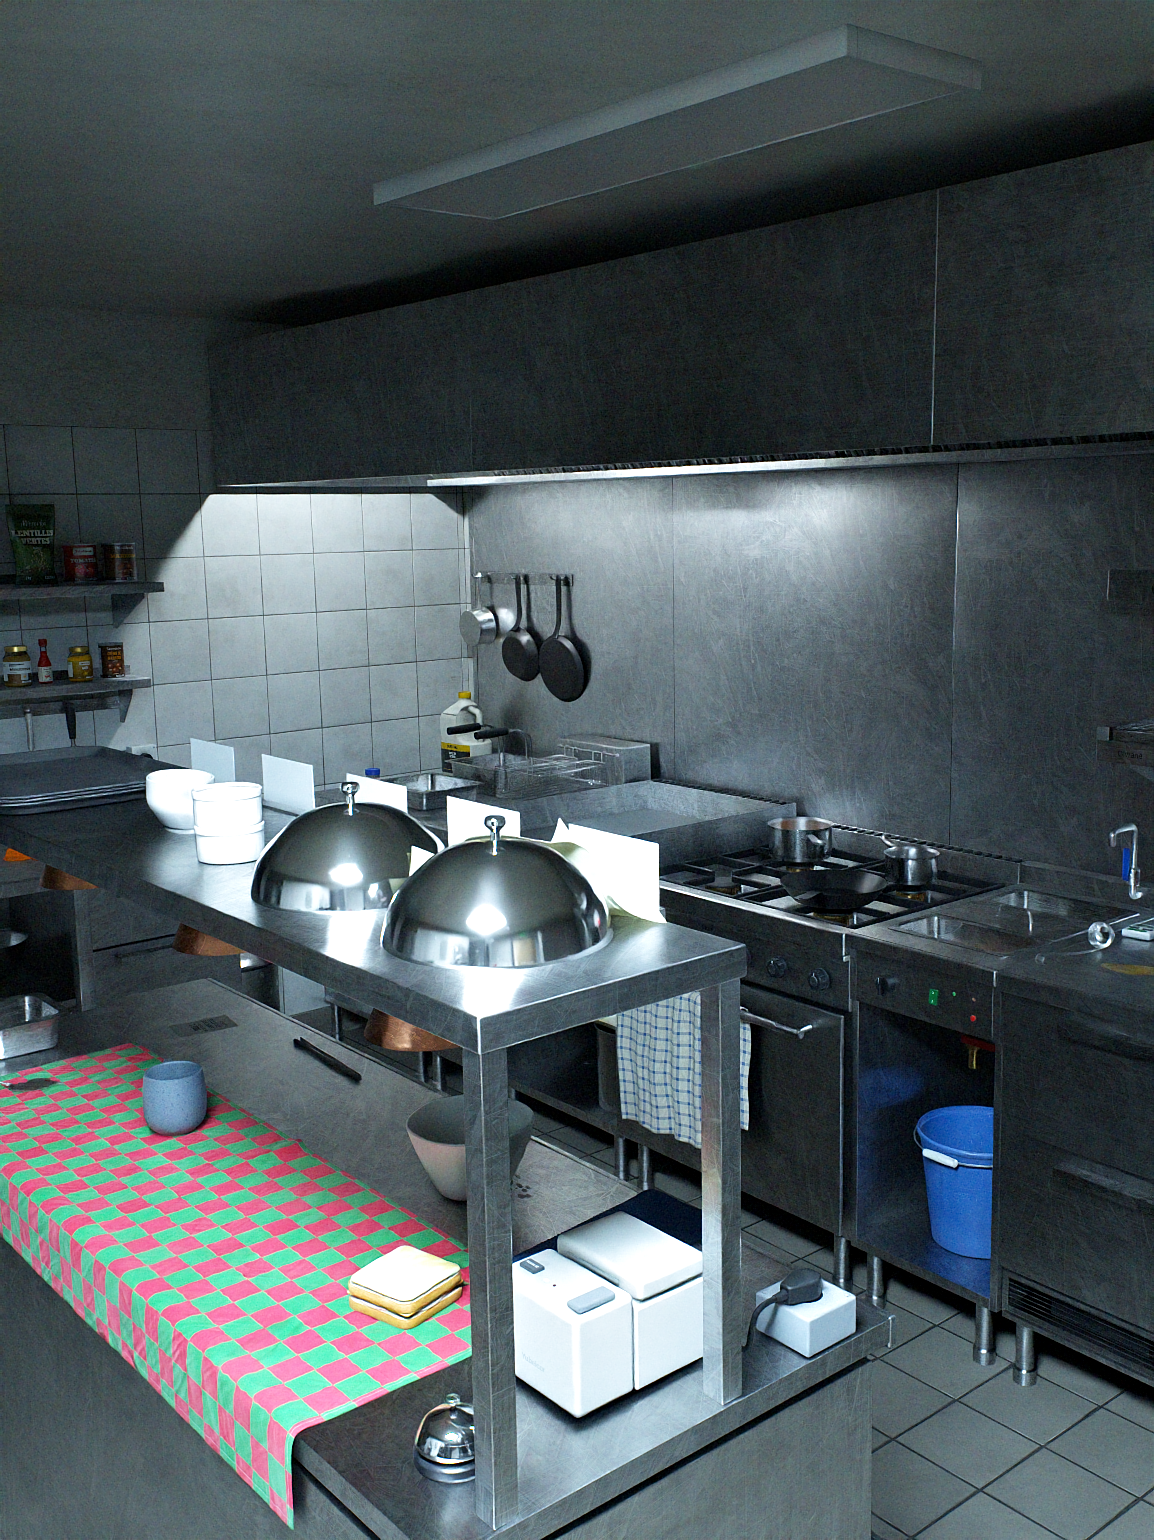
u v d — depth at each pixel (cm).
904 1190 362.1
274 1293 185.9
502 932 147.4
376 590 539.0
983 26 208.0
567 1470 150.8
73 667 462.0
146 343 475.5
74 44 208.9
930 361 272.6
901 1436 304.9
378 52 213.7
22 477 455.9
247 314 479.4
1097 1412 312.3
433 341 389.5
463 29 204.3
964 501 389.2
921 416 275.5
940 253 268.4
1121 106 251.5
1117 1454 298.7
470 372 378.9
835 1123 348.6
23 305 450.6
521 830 455.5
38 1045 272.3
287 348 446.5
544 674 527.9
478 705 566.4
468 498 555.4
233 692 508.0
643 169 271.3
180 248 363.0
